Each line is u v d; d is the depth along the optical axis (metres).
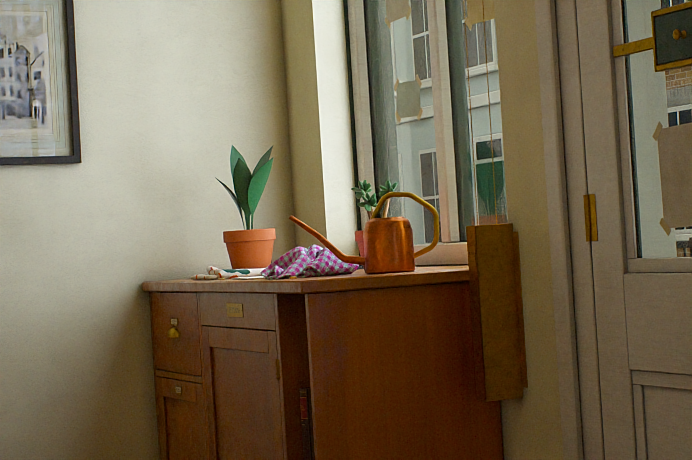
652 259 3.264
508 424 3.812
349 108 4.797
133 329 4.768
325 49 4.772
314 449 3.659
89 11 4.744
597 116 3.399
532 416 3.707
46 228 4.673
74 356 4.694
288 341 3.832
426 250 3.883
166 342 4.651
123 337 4.755
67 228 4.697
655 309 3.242
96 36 4.750
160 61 4.827
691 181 3.140
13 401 4.619
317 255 4.027
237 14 4.930
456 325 3.795
